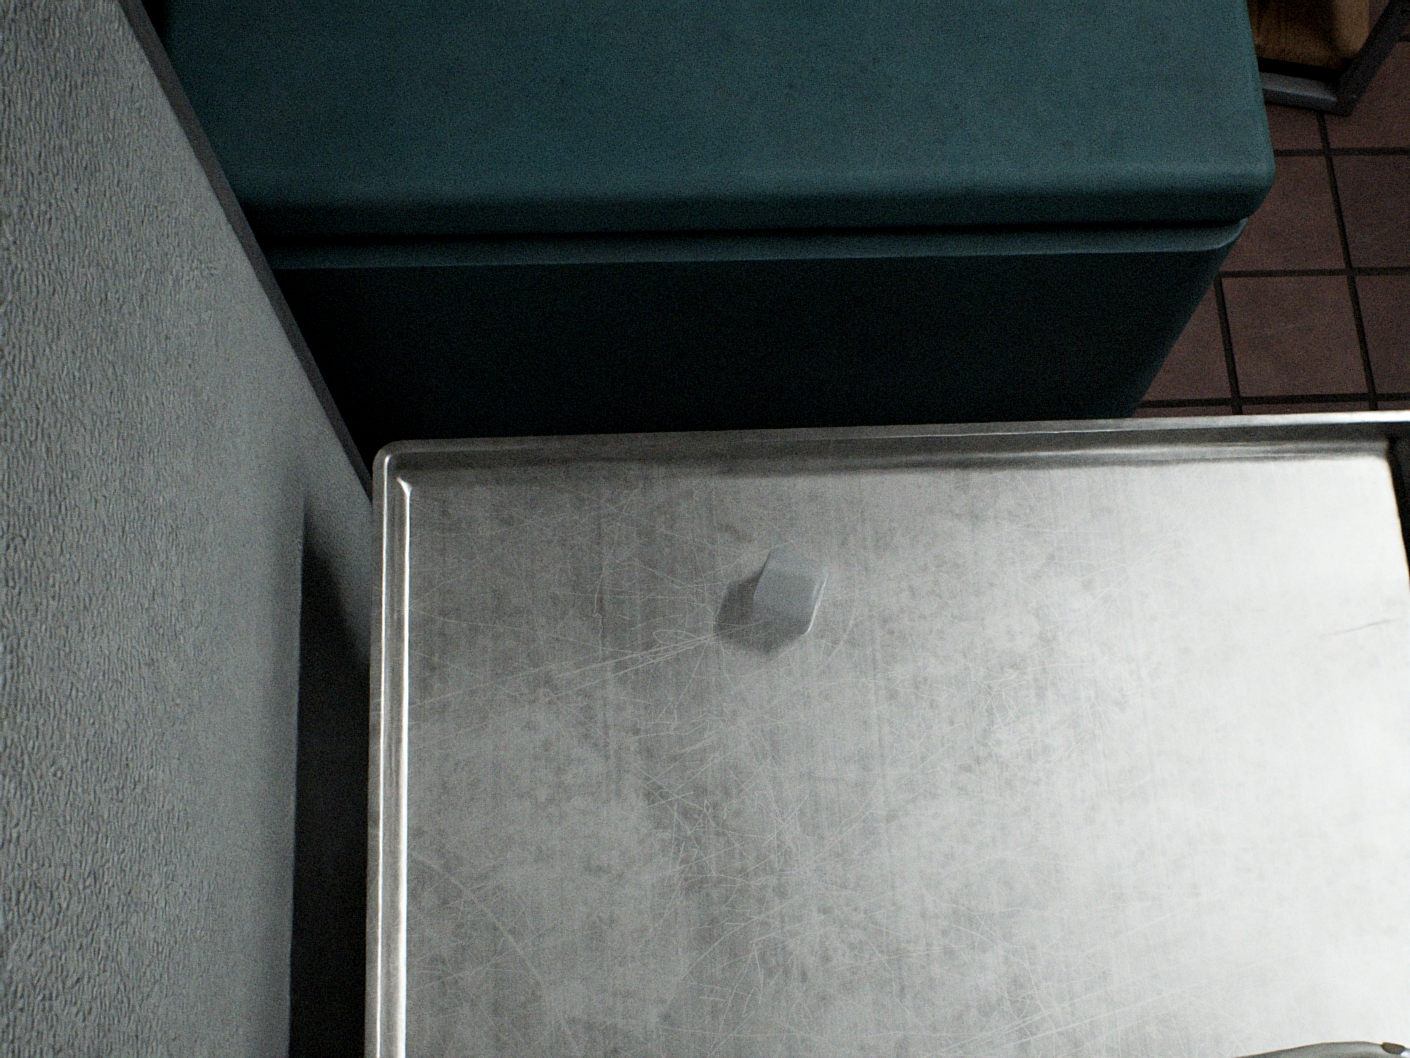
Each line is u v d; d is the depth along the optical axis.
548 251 0.781
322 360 0.857
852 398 0.946
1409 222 1.777
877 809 0.691
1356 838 0.704
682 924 0.670
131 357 0.506
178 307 0.558
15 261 0.418
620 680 0.699
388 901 0.656
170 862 0.523
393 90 0.750
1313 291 1.740
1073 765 0.704
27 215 0.427
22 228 0.423
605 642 0.704
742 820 0.685
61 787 0.433
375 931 0.637
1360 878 0.699
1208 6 0.802
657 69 0.765
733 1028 0.659
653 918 0.669
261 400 0.668
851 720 0.702
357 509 0.865
